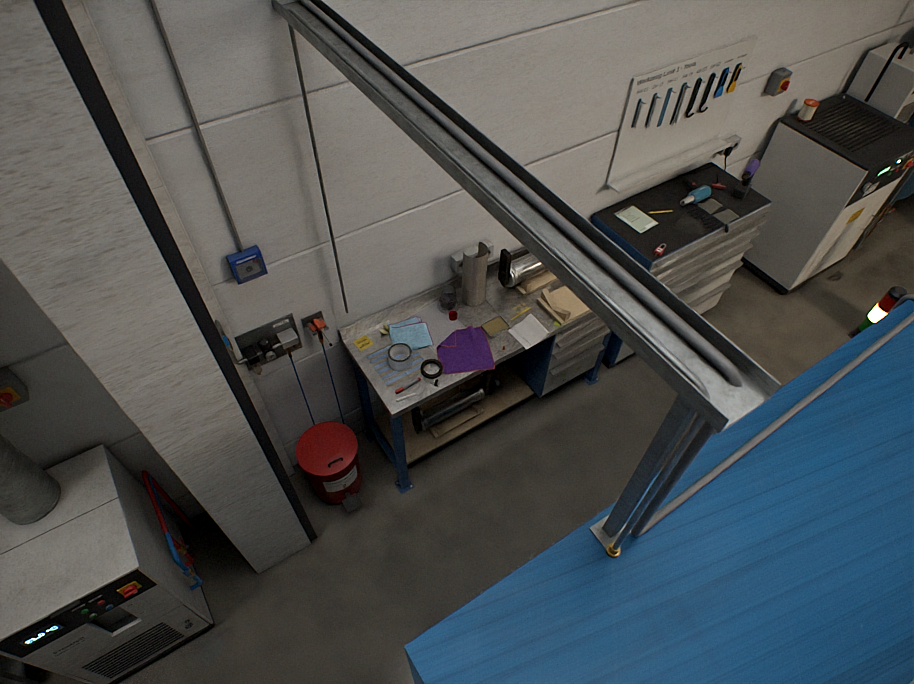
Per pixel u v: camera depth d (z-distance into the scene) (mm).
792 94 3653
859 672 1166
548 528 3177
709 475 1415
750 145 3804
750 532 1348
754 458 1469
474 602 1244
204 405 1924
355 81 1369
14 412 2092
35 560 2099
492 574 3019
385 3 1830
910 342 1716
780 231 4059
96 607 2123
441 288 2979
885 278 4444
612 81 2656
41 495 2154
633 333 872
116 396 1691
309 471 2900
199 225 2000
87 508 2227
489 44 2154
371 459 3422
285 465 3246
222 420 2026
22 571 2073
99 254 1372
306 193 2155
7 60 1028
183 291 1593
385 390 2647
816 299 4291
